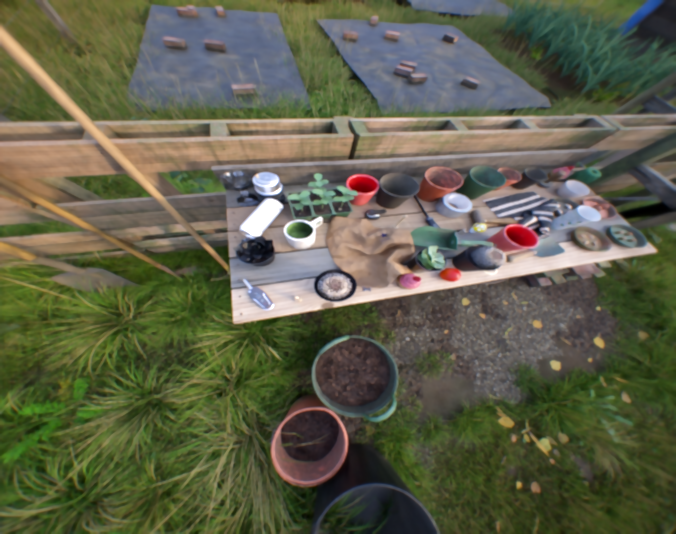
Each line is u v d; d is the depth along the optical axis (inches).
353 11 143.77
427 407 44.45
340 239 25.33
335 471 31.32
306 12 136.44
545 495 39.20
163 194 31.41
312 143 25.84
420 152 30.92
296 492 36.44
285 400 42.57
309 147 26.39
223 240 50.61
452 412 44.49
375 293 23.74
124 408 38.49
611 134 34.71
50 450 35.19
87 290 44.27
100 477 33.53
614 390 48.68
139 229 39.01
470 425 43.02
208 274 52.79
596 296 61.26
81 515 32.43
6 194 26.65
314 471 32.51
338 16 142.89
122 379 39.58
